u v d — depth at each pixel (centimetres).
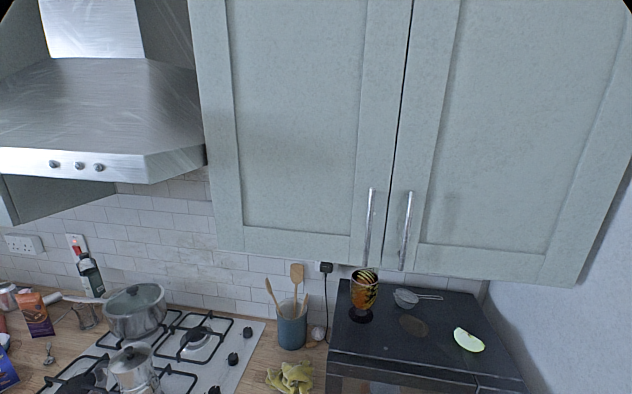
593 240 49.1
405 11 41.6
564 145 45.2
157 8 61.4
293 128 51.6
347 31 44.5
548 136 45.1
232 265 105.0
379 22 42.6
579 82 41.9
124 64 57.5
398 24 42.3
